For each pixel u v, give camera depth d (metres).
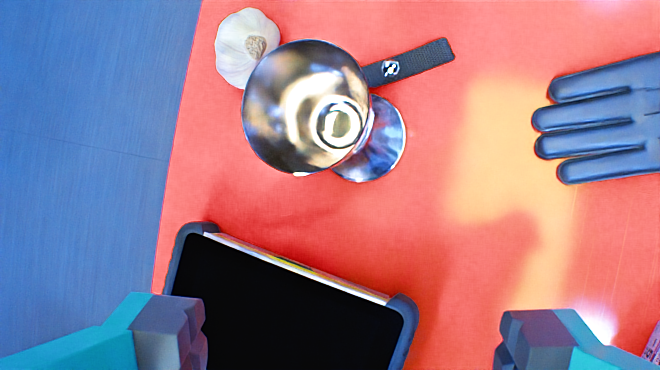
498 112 0.398
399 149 0.416
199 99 0.478
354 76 0.320
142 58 1.585
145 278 1.547
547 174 0.384
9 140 1.775
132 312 0.086
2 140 1.790
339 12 0.440
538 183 0.386
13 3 1.819
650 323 0.354
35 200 1.714
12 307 1.744
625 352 0.076
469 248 0.400
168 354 0.082
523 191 0.390
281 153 0.323
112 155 1.605
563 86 0.370
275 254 0.438
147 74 1.576
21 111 1.760
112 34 1.632
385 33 0.427
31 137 1.734
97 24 1.657
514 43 0.395
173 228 0.481
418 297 0.411
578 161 0.367
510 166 0.393
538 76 0.389
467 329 0.398
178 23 1.549
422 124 0.415
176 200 0.481
